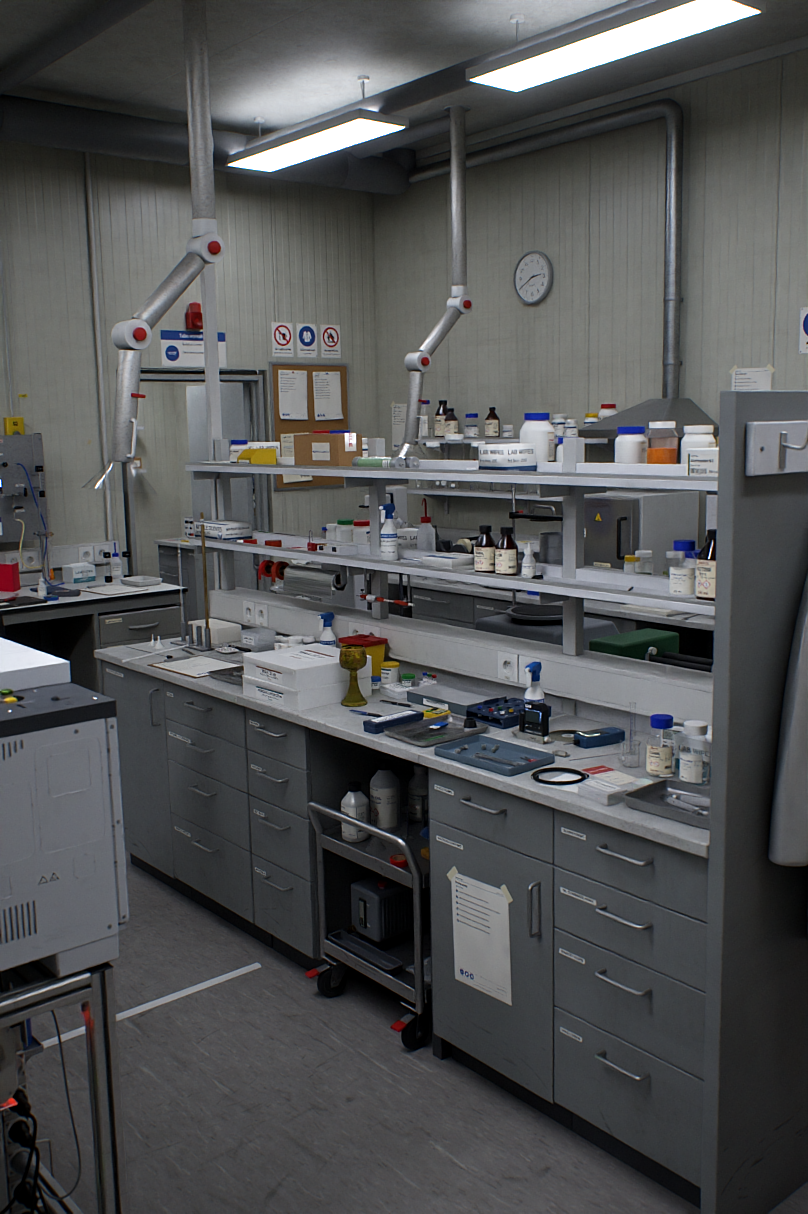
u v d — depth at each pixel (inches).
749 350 209.07
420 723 127.26
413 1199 102.97
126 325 148.56
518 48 178.57
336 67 204.70
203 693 153.39
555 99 228.11
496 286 256.06
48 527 234.78
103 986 83.69
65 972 81.49
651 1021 99.13
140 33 184.93
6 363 231.08
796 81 195.98
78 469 243.31
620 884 100.00
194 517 303.50
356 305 285.08
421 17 180.26
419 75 210.44
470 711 129.49
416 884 123.25
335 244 279.05
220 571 189.08
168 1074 123.64
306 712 135.16
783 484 89.19
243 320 264.97
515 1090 118.10
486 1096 118.42
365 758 141.96
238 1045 129.14
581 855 103.20
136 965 148.85
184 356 256.22
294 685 135.60
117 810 82.63
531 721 120.42
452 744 118.33
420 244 273.65
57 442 239.71
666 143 212.53
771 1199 100.33
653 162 220.21
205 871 158.96
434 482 279.93
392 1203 102.50
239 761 148.18
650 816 97.59
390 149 250.68
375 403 292.28
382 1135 112.30
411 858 122.15
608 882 101.07
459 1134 112.21
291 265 271.66
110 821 82.37
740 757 89.54
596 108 227.99
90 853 81.63
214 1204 102.85
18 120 209.03
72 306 238.55
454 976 119.31
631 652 132.47
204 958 150.41
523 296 249.05
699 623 189.01
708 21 158.05
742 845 91.11
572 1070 107.40
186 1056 127.10
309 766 136.57
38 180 231.16
